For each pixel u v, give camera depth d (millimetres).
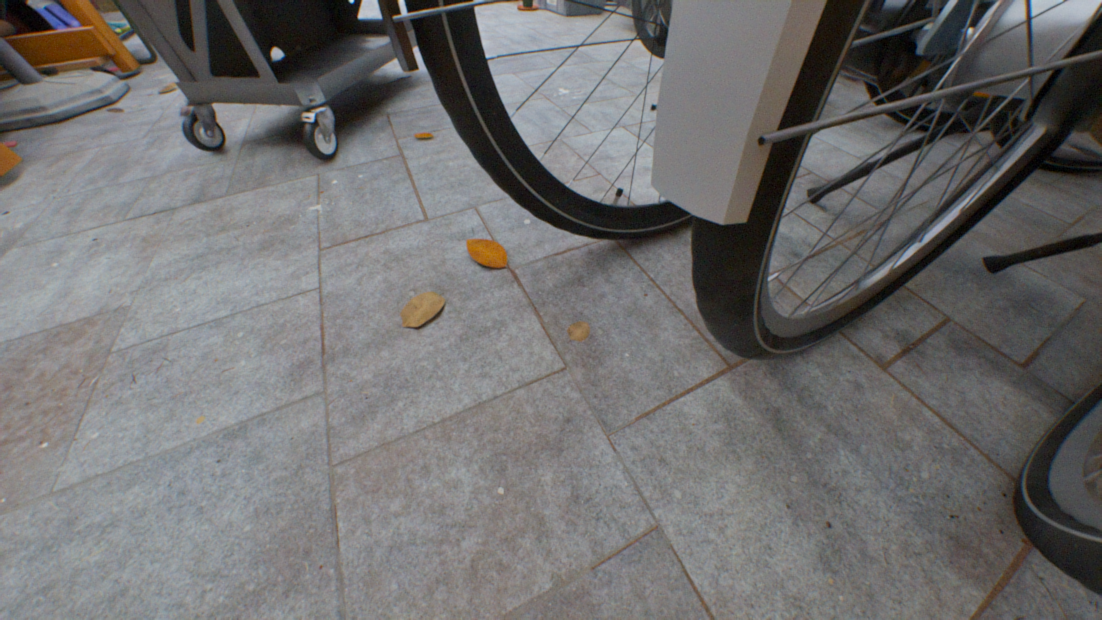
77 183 723
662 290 512
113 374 409
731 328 248
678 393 402
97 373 409
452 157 779
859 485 333
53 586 271
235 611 266
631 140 844
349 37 1109
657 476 342
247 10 837
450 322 470
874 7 474
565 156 784
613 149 810
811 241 593
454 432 371
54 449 347
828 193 641
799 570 289
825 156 813
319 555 294
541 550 301
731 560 295
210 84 685
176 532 301
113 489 323
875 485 333
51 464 337
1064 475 279
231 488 328
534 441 366
